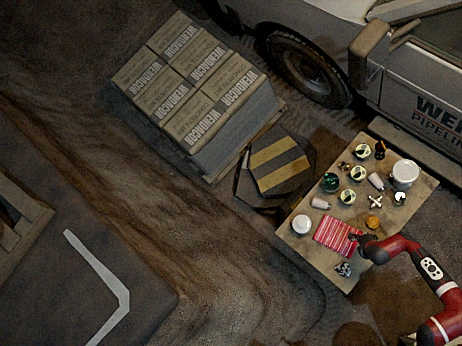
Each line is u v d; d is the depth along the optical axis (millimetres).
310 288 2975
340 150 3313
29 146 2424
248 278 2776
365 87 1927
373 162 2410
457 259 2863
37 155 2388
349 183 2409
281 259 3101
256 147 3181
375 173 2339
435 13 1778
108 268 2051
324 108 3458
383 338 2836
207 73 3146
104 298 2009
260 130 3428
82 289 2054
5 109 2852
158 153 3741
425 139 2642
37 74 3996
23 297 2127
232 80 3069
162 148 3754
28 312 2094
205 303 2279
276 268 2989
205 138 2988
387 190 2341
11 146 2454
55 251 2160
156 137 3806
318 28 2450
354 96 3028
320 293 2995
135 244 2226
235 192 3441
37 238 2213
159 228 2785
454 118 2198
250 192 3191
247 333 2679
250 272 2859
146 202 2964
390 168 2374
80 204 2208
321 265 2313
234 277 2722
